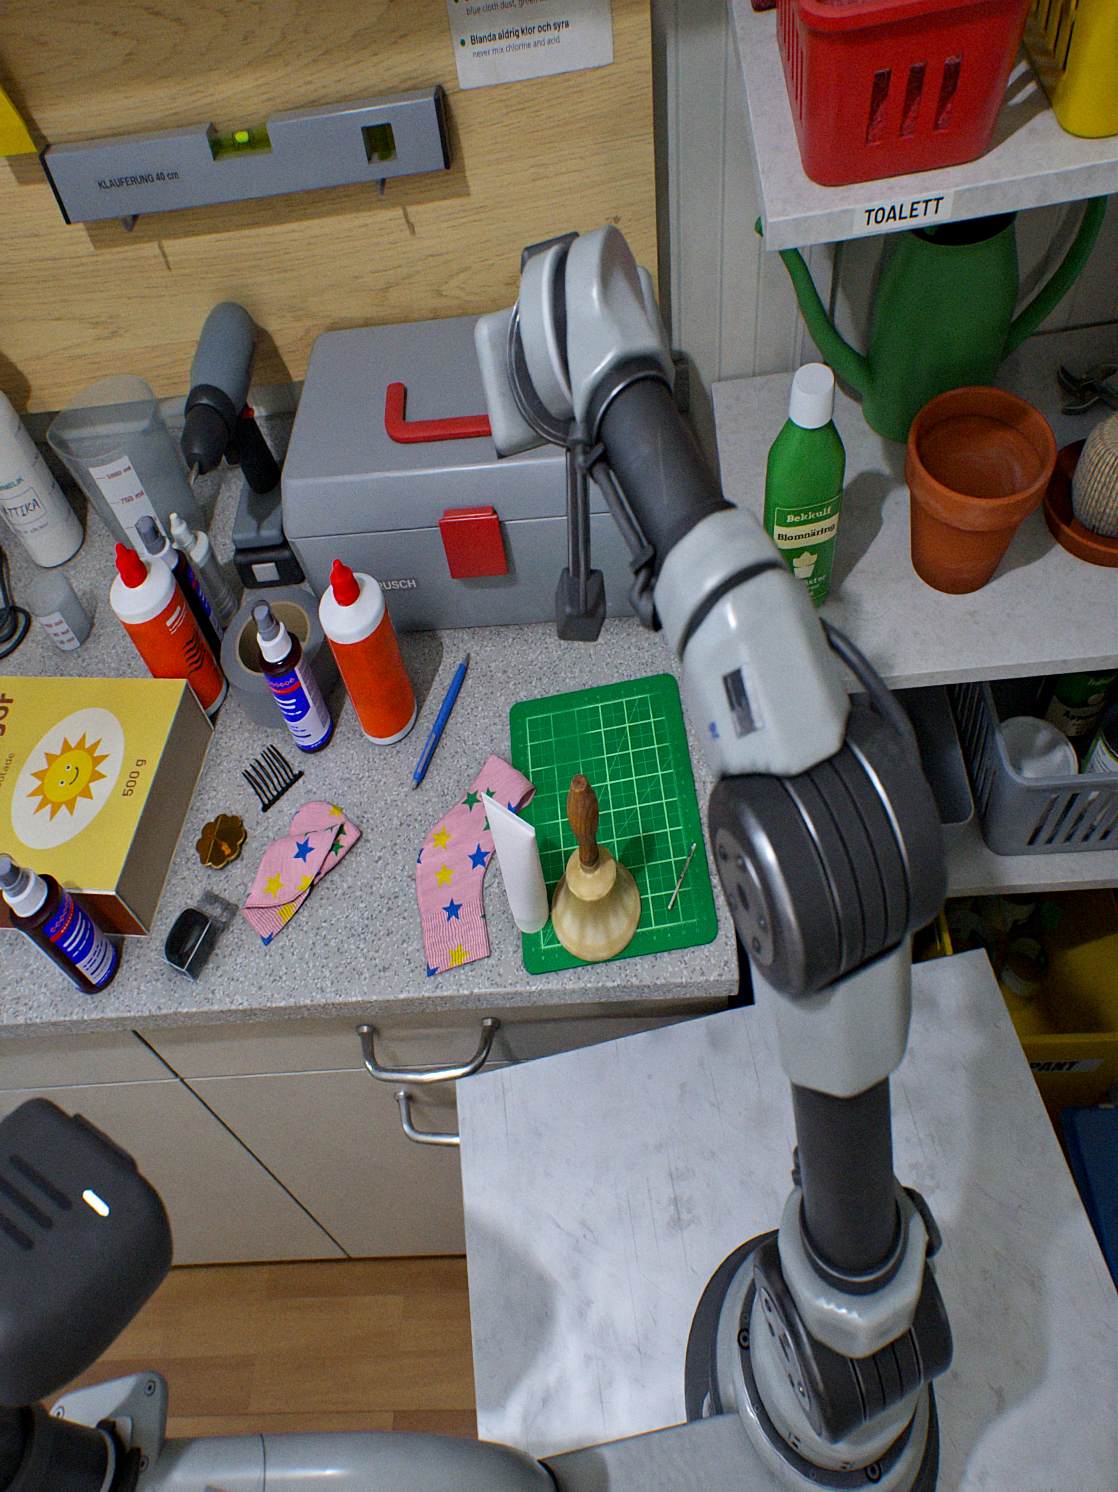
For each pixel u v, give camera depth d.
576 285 0.375
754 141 0.641
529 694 0.965
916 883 0.302
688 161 0.957
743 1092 0.823
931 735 1.167
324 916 0.876
